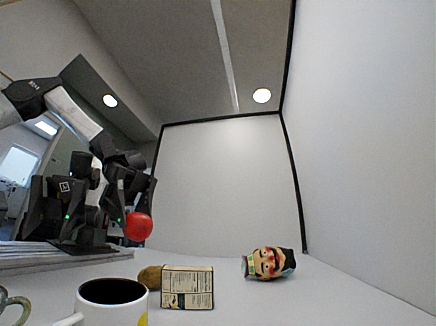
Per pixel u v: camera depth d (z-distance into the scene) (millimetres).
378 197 221
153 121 2712
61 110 262
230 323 167
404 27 119
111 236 1934
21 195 2567
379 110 210
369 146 250
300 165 743
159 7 1212
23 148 2812
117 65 1760
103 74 1530
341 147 364
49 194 205
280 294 256
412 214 140
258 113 1078
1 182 2107
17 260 150
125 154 367
